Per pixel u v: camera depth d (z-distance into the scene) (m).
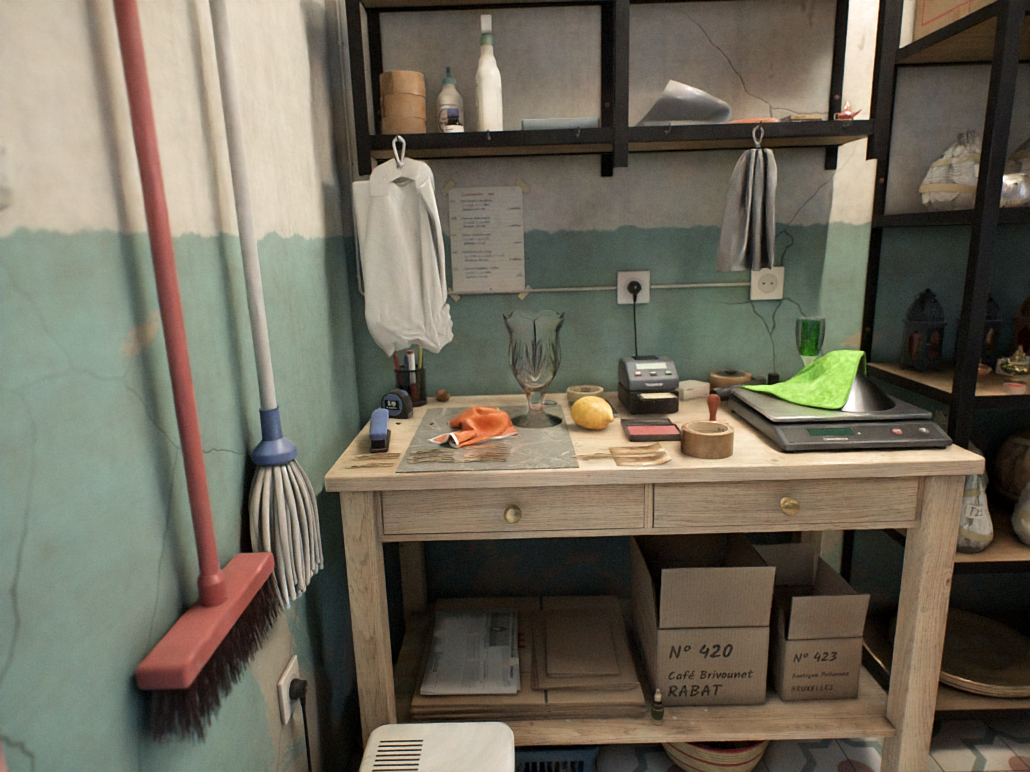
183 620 0.786
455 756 1.142
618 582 1.874
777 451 1.227
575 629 1.592
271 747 1.093
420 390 1.677
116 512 0.692
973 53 1.471
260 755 1.047
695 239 1.661
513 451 1.265
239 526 0.994
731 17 1.548
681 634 1.366
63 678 0.605
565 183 1.632
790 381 1.478
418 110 1.452
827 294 1.692
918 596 1.238
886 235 1.659
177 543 0.813
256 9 1.120
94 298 0.666
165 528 0.787
